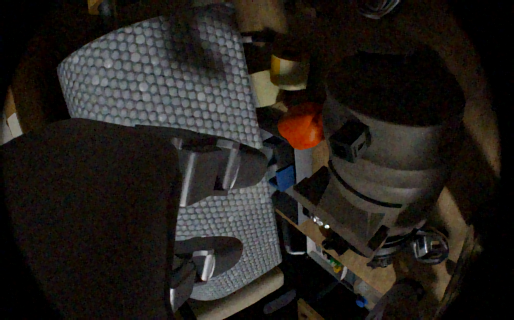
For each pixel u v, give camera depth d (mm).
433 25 144
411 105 113
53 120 212
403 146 113
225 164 108
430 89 117
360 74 154
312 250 891
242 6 406
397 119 109
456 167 185
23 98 127
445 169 110
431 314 246
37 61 168
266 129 468
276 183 511
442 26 134
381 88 134
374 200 153
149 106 214
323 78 332
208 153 79
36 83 165
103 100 187
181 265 94
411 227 163
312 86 361
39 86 174
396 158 121
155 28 196
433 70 131
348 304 2348
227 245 128
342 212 181
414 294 52
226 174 108
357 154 123
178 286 81
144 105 207
